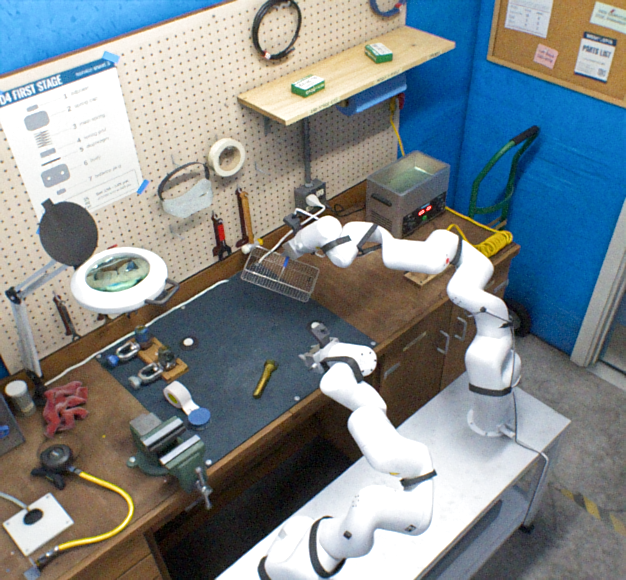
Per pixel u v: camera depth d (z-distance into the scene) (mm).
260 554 1859
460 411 2194
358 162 2582
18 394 1910
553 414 2178
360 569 1823
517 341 3354
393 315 2252
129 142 1846
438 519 1923
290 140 2270
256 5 1905
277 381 2054
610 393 3108
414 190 2422
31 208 1777
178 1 1767
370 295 2325
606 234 2773
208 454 1871
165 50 1781
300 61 2123
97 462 1864
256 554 1860
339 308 2282
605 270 2845
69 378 2083
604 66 2412
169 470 1670
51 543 1695
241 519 2694
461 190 3223
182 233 2148
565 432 2181
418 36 2299
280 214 2425
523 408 2197
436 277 2374
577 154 2682
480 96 2872
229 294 2339
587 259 2904
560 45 2492
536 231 3025
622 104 2431
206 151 2047
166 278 1433
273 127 2187
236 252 2376
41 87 1605
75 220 1431
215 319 2252
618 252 2755
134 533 1726
